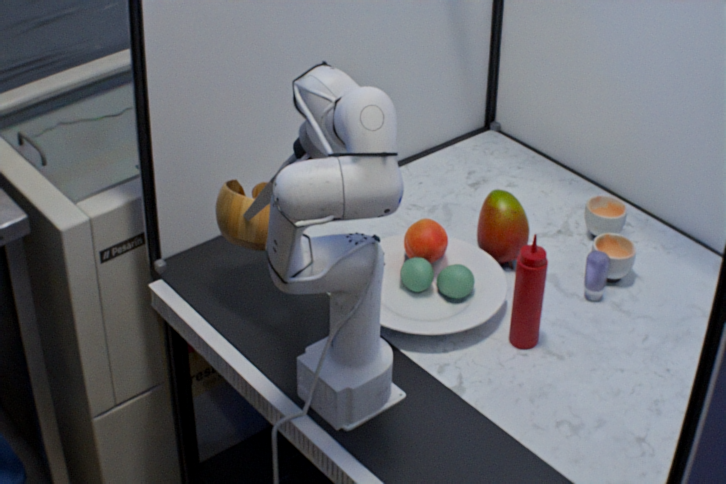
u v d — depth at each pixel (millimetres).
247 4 1895
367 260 1533
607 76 2162
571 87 2257
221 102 1949
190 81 1881
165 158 1914
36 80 2442
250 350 1781
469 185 2259
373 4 2103
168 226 1983
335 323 1593
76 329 1972
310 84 1476
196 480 2255
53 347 2125
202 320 1853
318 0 2004
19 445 2361
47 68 2451
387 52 2185
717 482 1106
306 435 1612
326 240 1538
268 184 1670
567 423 1631
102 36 2529
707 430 1001
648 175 2154
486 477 1533
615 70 2138
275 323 1845
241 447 2337
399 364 1756
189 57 1858
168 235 1992
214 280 1951
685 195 2087
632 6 2044
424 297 1896
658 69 2043
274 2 1935
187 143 1934
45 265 1991
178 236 2009
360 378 1607
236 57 1929
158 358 2155
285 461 2303
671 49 1999
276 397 1685
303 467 2289
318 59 2066
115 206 1928
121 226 1954
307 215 1354
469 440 1602
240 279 1955
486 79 2436
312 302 1899
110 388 2090
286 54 2007
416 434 1613
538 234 2099
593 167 2278
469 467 1551
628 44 2086
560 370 1742
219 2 1852
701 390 976
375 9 2113
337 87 1468
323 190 1343
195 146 1950
